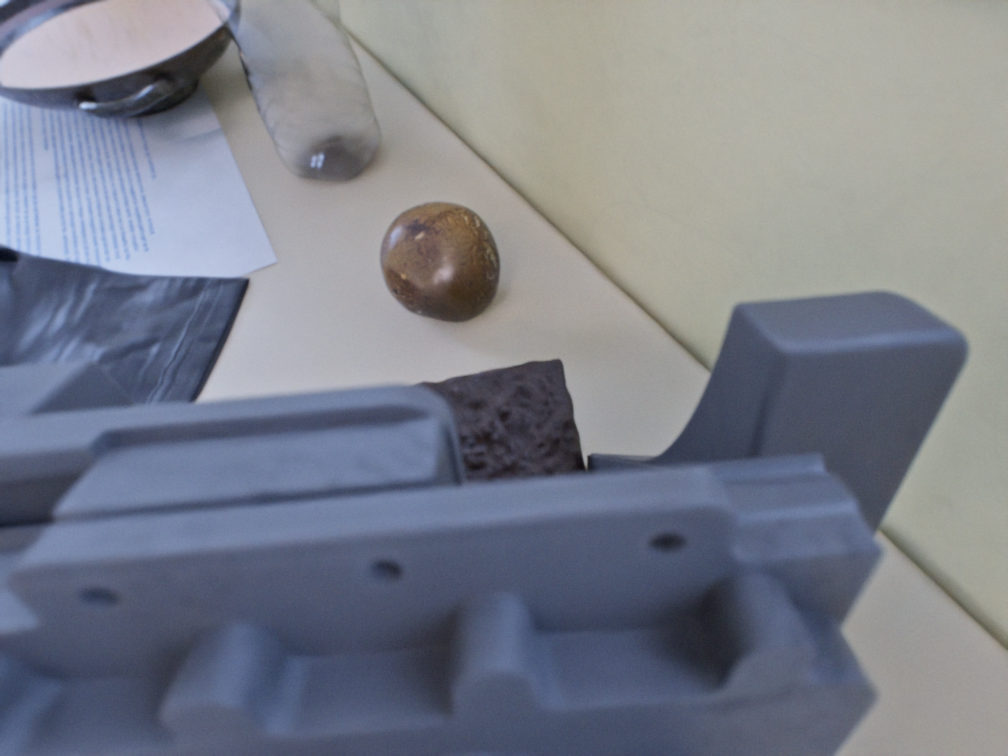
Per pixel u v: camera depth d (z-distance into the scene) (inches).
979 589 7.24
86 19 15.09
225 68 15.68
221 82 15.25
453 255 9.06
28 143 13.81
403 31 13.87
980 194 4.94
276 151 13.36
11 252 10.98
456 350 9.82
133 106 11.33
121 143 13.69
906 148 5.27
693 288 9.16
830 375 2.02
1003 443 5.94
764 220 7.17
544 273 10.82
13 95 11.79
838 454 2.29
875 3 4.88
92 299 10.54
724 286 8.48
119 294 10.63
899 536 8.00
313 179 12.70
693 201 8.11
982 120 4.65
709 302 8.99
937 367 2.03
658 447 8.64
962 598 7.58
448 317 9.59
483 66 11.34
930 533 7.47
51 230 11.92
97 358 9.76
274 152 13.34
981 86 4.54
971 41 4.45
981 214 5.01
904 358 2.00
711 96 6.89
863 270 6.32
